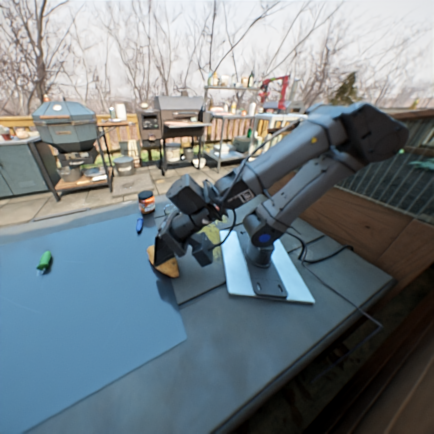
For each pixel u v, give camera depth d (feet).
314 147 0.812
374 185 1.933
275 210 1.051
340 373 2.007
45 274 1.250
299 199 0.970
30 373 0.786
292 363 0.820
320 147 0.811
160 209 2.042
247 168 0.953
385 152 0.770
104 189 6.472
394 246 1.275
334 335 0.935
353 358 2.126
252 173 0.894
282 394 1.862
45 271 1.272
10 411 0.688
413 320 1.937
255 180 0.891
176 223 1.117
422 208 1.502
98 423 0.665
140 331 0.932
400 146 0.757
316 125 0.796
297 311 1.026
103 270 1.279
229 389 0.744
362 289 1.148
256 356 0.842
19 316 1.000
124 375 0.783
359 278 1.221
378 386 1.134
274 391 0.756
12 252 1.439
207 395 0.729
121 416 0.680
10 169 5.251
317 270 1.281
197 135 7.388
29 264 1.329
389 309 2.637
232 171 1.052
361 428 0.856
